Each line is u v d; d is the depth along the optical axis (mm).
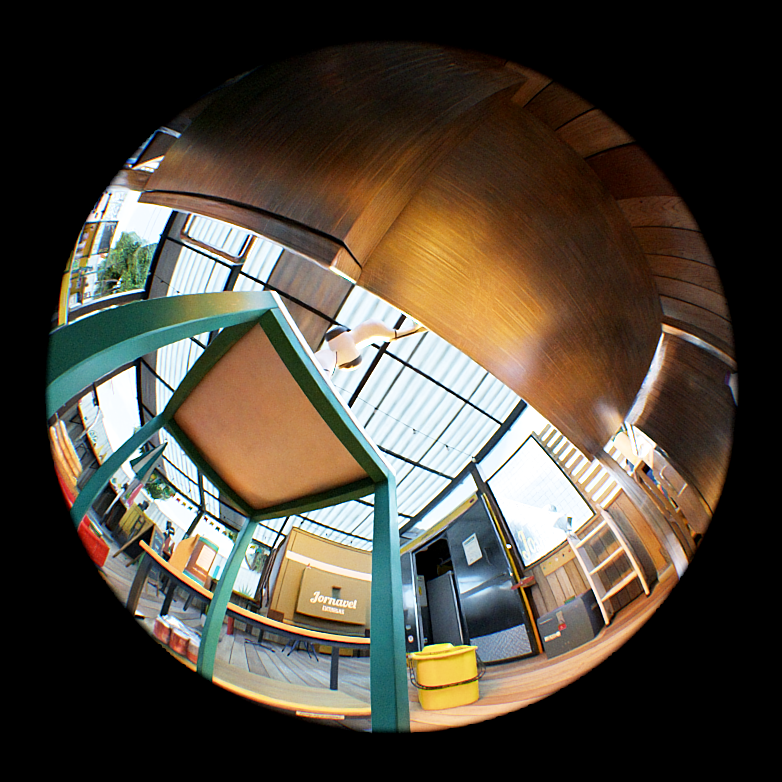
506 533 1737
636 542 473
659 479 294
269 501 419
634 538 515
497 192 207
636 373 329
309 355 290
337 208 122
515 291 270
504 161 178
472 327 292
